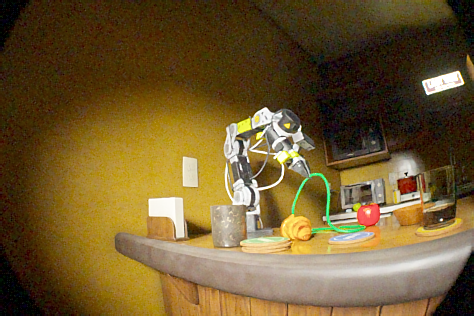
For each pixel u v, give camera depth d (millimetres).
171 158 875
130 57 809
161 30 952
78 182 585
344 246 340
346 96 2159
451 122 1517
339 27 1971
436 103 1570
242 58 1397
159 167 827
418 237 247
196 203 915
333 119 2474
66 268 470
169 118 906
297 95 1897
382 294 169
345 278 204
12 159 415
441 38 1561
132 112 784
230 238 480
